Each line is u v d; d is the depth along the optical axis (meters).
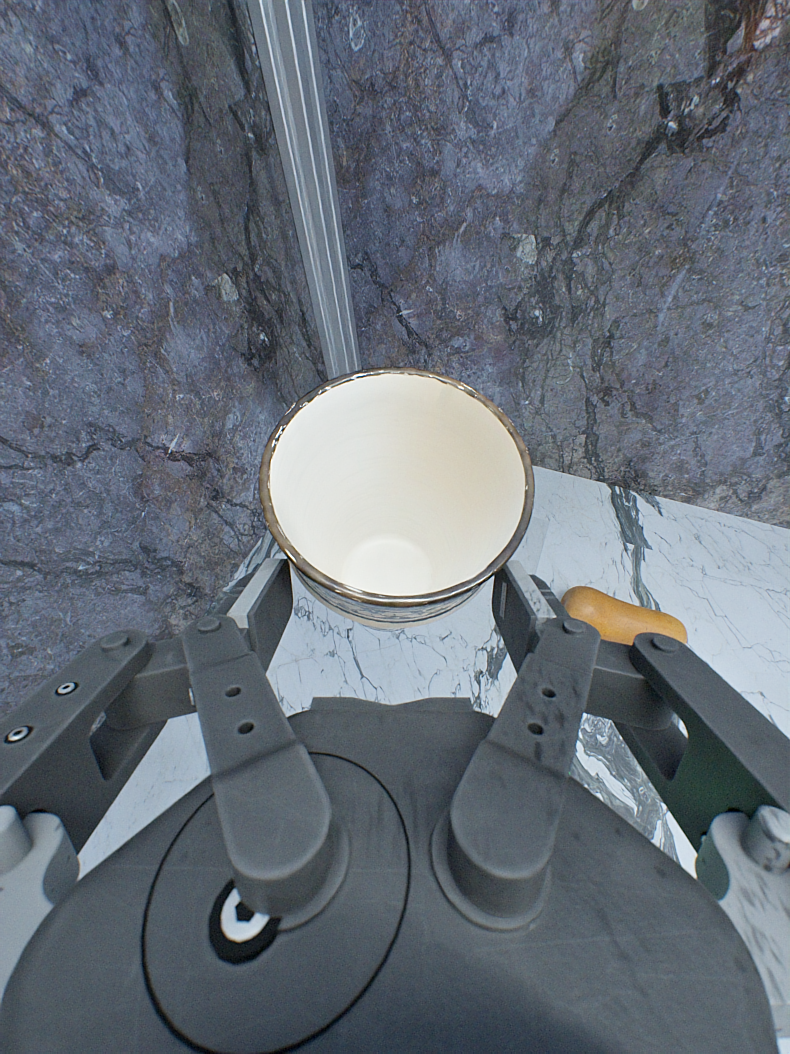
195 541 0.460
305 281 0.501
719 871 0.058
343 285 0.514
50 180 0.252
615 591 0.503
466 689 0.443
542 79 0.325
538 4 0.298
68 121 0.251
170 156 0.312
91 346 0.301
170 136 0.308
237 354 0.435
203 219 0.353
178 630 0.478
